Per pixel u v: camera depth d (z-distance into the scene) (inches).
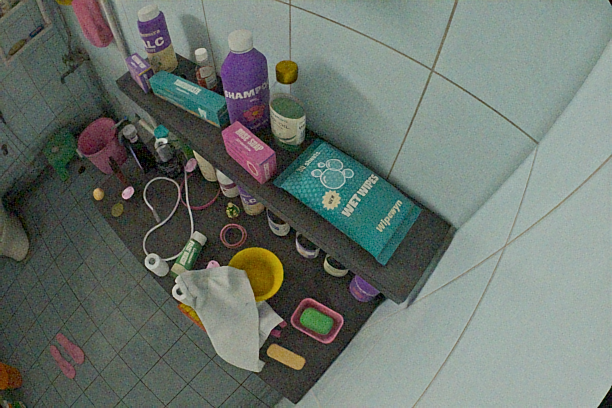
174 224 36.06
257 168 18.70
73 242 68.96
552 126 9.69
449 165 15.79
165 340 59.71
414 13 10.92
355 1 12.27
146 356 57.59
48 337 56.27
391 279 17.38
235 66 16.72
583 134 6.26
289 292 32.79
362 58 14.65
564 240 5.06
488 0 8.30
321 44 15.65
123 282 65.17
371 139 18.72
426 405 6.08
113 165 35.02
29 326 56.65
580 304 3.33
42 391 48.69
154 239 35.09
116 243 69.57
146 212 36.68
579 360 2.54
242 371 57.62
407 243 18.40
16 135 63.94
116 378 54.24
